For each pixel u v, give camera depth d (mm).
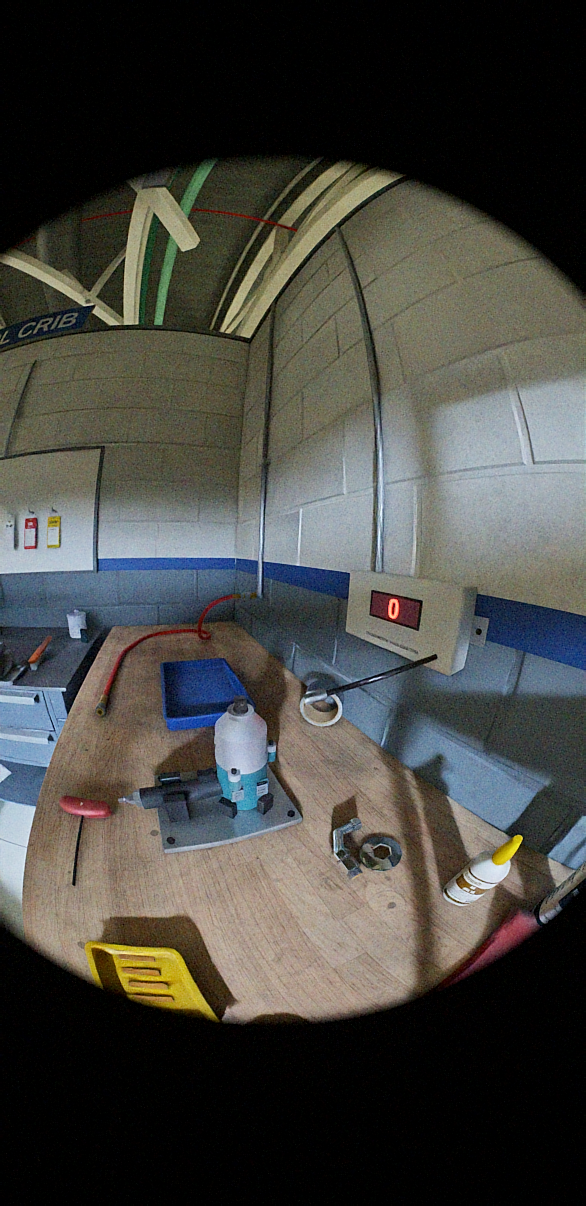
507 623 253
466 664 310
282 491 862
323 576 661
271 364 893
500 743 234
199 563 1310
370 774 380
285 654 869
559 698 165
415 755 376
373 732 484
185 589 1299
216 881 181
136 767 362
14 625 922
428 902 113
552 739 159
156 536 1207
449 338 240
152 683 680
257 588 1024
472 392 246
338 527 597
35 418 801
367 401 463
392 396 397
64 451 911
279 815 292
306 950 83
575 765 110
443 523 346
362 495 519
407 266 217
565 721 148
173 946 71
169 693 631
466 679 307
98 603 1123
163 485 1178
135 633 1093
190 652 940
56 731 578
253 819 283
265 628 1027
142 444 1099
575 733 128
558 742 149
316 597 693
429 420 336
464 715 301
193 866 198
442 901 105
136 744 423
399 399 383
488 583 281
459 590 284
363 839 245
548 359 104
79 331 740
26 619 955
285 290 735
